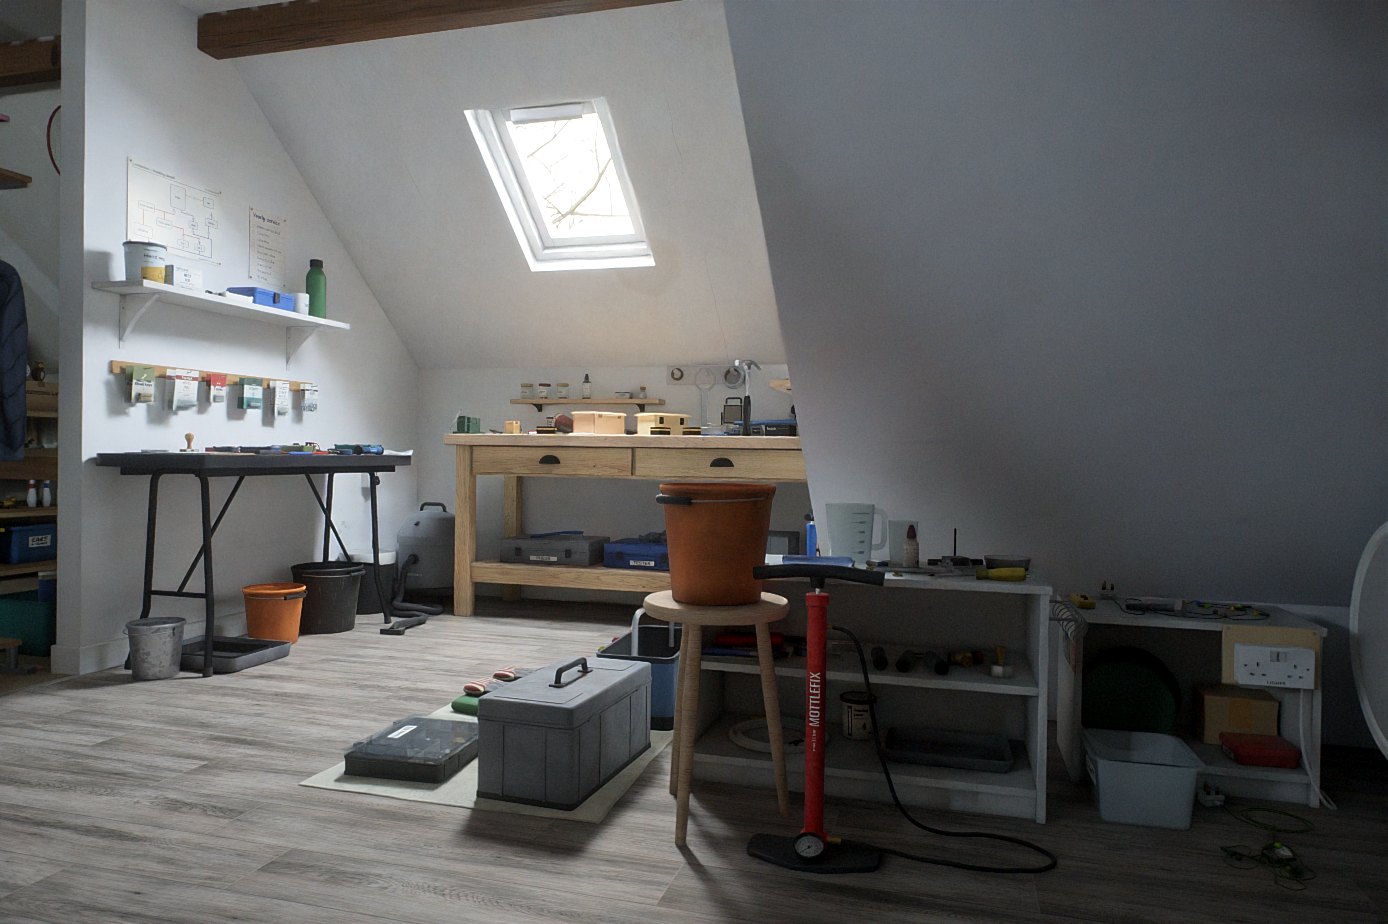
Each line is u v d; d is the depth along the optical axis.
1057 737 2.429
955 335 1.950
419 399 4.859
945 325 1.933
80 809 1.895
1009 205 1.681
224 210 3.553
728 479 3.829
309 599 3.688
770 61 1.550
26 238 4.623
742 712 2.418
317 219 4.071
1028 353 1.951
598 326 4.353
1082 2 1.386
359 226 4.134
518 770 1.956
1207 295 1.754
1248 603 2.502
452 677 3.038
